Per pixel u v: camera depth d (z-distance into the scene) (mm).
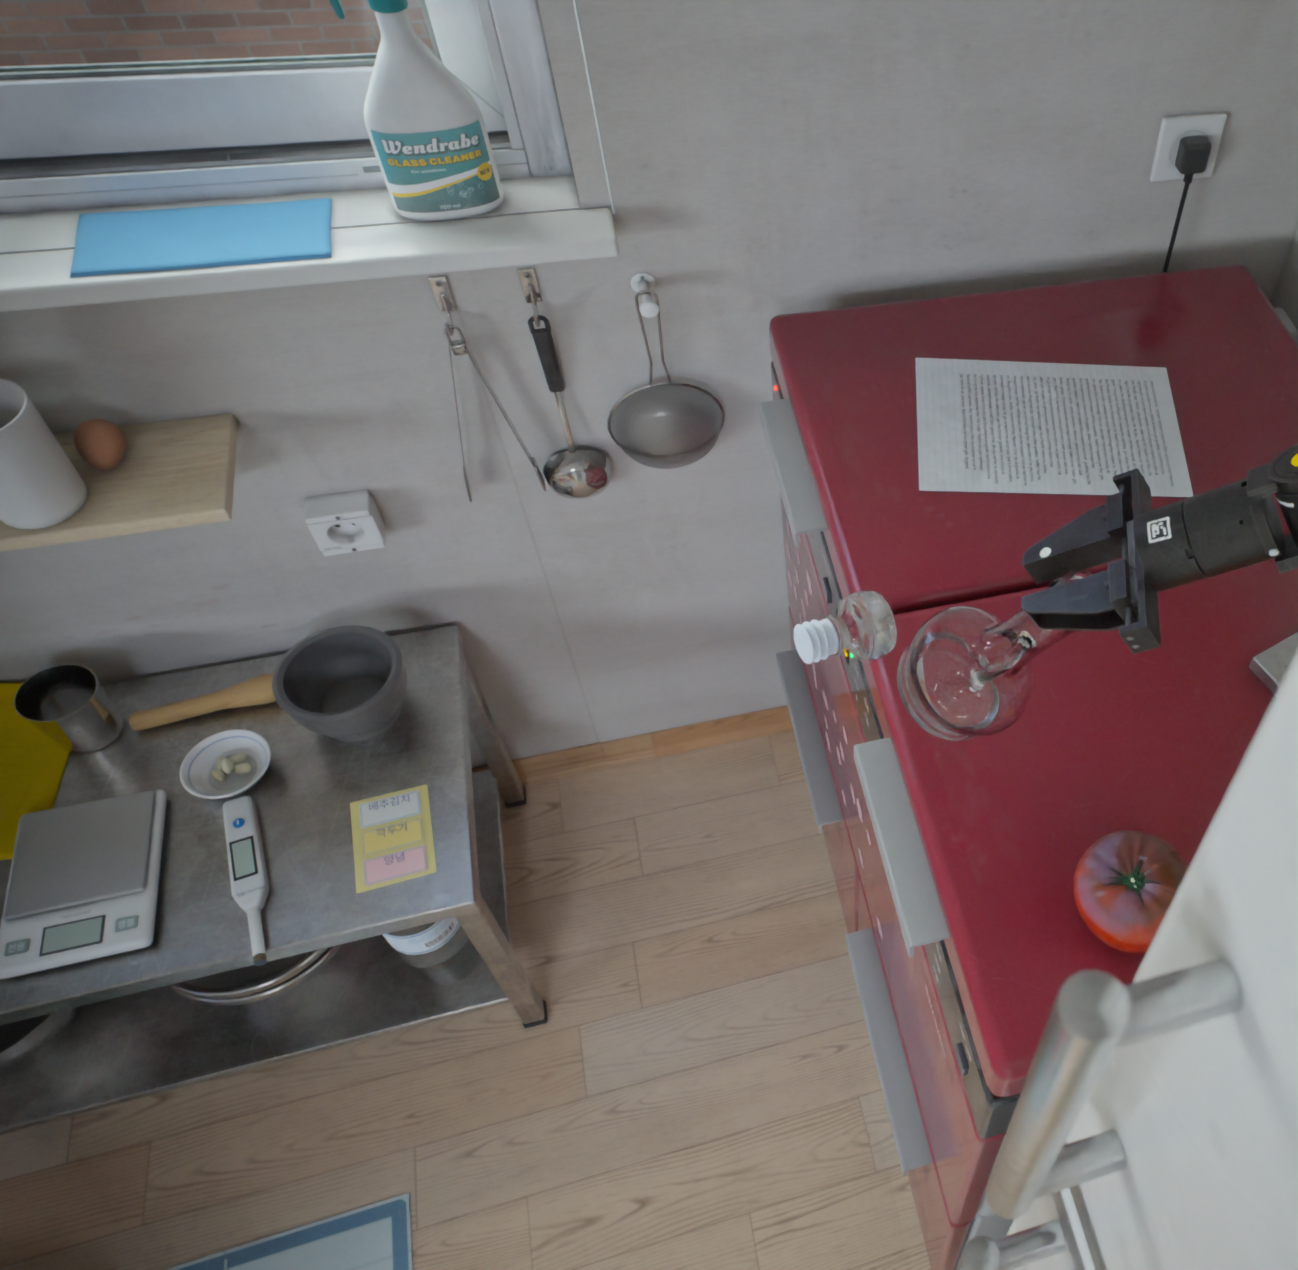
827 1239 1715
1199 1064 426
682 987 1903
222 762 1520
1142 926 928
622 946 1931
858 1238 1720
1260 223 1611
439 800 1552
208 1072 1661
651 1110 1790
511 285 1336
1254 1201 400
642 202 1307
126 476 1281
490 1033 1828
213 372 1308
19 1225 1617
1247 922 362
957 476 1285
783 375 1367
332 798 1537
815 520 1253
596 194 1283
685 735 2134
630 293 1392
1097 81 1365
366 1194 1683
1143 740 1113
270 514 1479
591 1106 1783
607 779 2103
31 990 1361
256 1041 1691
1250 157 1519
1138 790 1080
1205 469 1337
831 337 1396
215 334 1274
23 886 1398
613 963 1913
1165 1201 495
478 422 1468
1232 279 1554
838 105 1290
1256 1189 396
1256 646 1195
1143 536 828
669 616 1868
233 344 1289
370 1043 1800
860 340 1399
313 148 1269
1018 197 1456
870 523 1232
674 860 2028
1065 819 1054
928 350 1402
